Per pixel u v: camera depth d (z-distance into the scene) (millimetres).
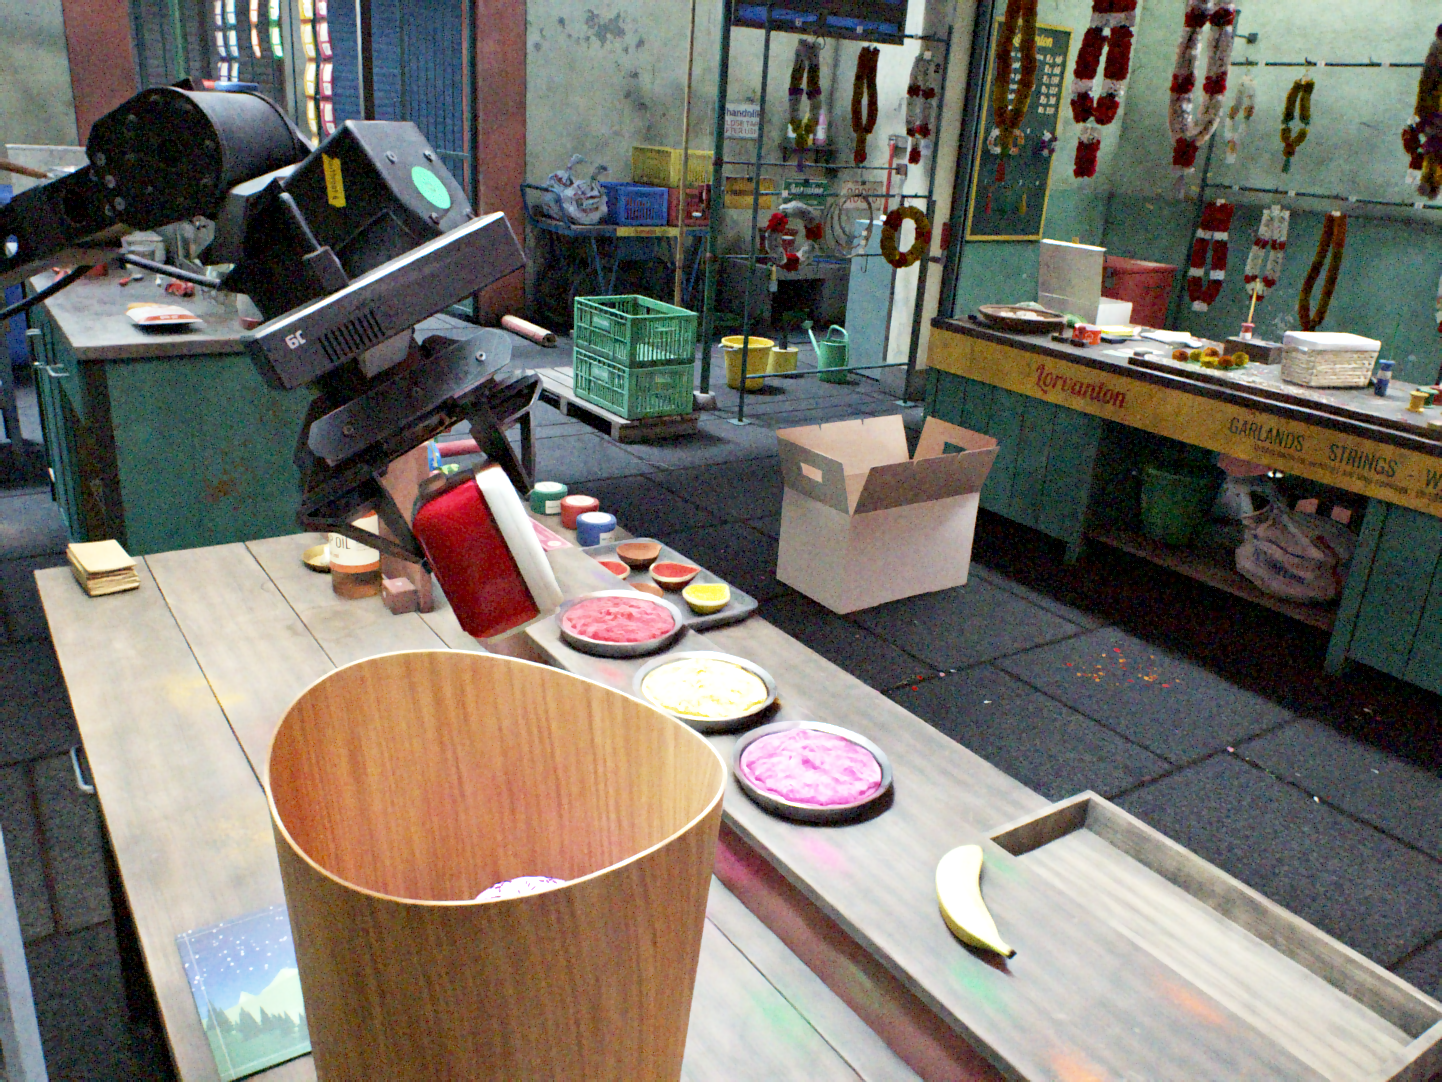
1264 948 982
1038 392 3954
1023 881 923
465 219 560
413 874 768
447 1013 553
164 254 3361
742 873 999
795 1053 849
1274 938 980
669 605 1343
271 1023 839
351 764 708
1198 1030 780
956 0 5505
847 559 3381
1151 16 6186
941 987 804
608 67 7333
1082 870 1071
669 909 588
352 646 1424
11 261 611
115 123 549
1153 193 6333
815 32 5440
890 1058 851
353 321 480
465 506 556
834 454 3690
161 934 924
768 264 7793
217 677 1328
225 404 2575
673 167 7140
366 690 708
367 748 718
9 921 1148
